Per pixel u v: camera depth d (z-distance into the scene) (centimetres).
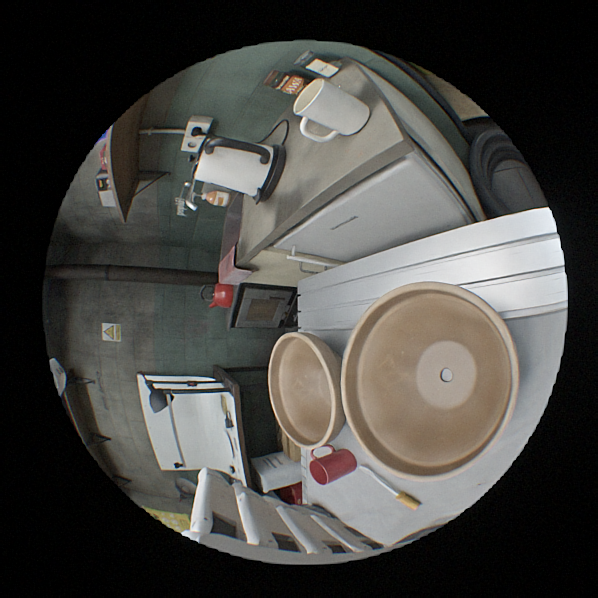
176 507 105.3
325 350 42.0
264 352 211.0
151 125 42.2
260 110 52.1
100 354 120.6
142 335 148.6
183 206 110.4
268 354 213.1
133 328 144.4
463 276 29.3
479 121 49.7
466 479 19.5
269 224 51.4
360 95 24.3
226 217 102.0
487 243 24.9
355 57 24.8
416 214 41.7
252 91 42.0
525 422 13.5
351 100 20.5
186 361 168.8
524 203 46.9
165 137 52.9
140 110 27.2
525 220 17.2
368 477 40.3
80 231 91.8
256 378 203.2
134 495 79.7
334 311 57.3
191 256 180.3
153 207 102.9
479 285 27.5
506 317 22.2
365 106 22.1
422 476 18.9
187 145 58.4
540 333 15.6
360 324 32.4
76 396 83.8
